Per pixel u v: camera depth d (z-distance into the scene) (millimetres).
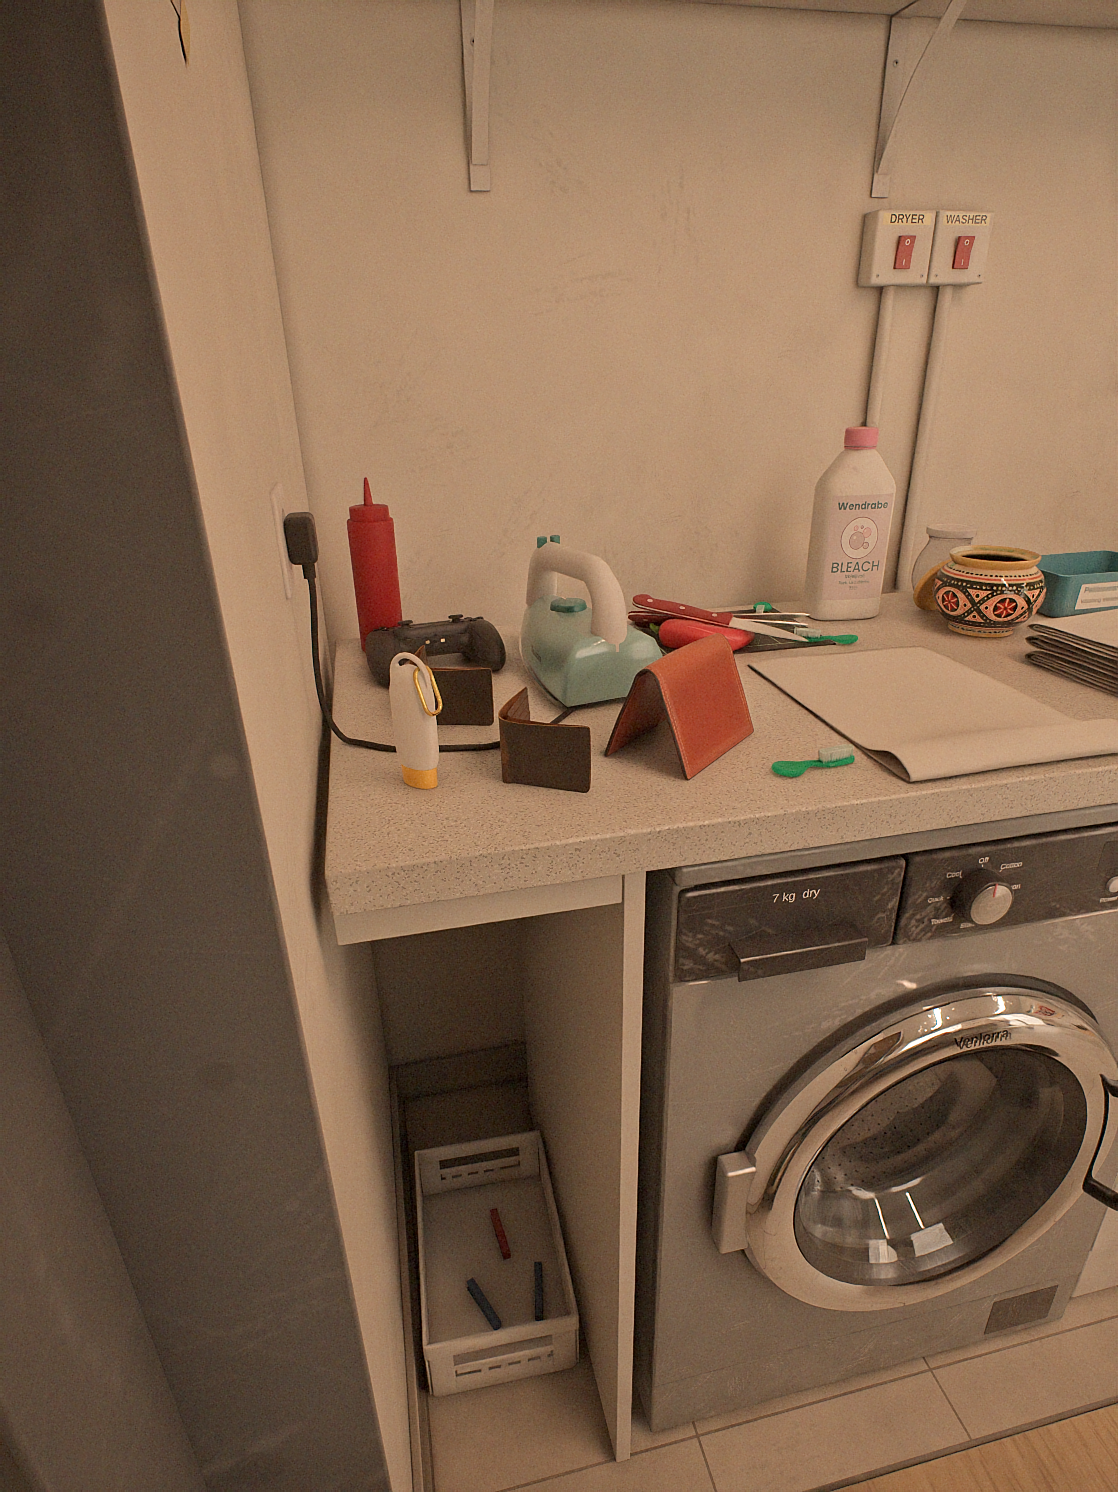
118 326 90
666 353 1133
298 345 1034
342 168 971
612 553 1229
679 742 711
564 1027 1048
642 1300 1008
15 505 95
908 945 796
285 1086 136
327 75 934
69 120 82
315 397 1061
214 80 609
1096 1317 1179
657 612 1047
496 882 633
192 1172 139
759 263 1113
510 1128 1492
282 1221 148
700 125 1033
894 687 892
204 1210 143
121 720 107
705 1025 778
